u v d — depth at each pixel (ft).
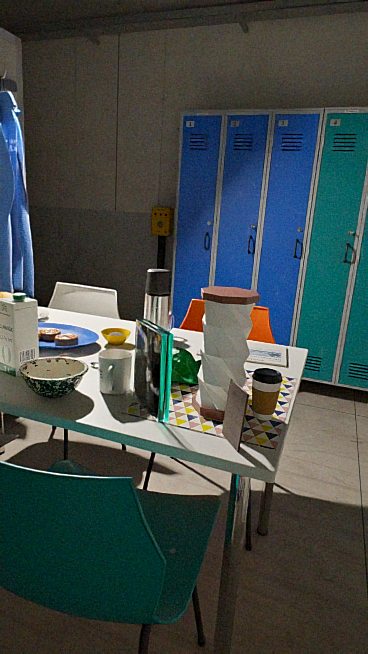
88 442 7.065
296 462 6.868
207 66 10.207
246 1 9.544
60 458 6.566
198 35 10.124
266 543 5.109
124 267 12.186
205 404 3.057
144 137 11.137
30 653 3.686
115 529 1.976
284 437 2.825
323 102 9.519
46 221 12.764
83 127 11.677
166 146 10.985
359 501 5.997
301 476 6.499
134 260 12.026
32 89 11.963
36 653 3.689
